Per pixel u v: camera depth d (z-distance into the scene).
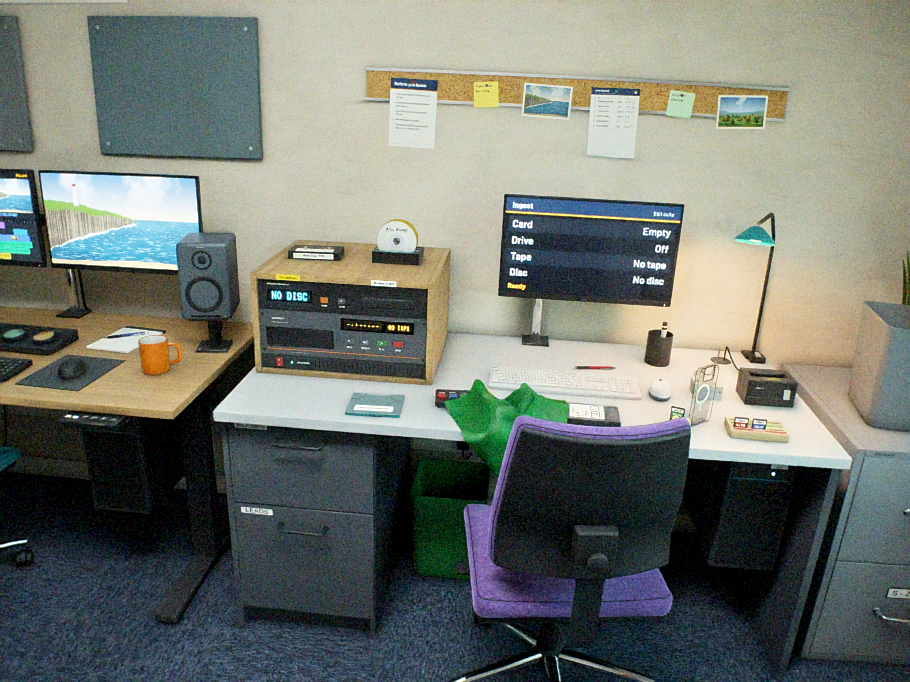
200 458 2.285
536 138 2.288
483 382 2.115
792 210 2.288
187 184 2.236
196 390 1.993
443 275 2.206
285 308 2.047
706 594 2.378
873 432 1.962
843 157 2.218
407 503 2.681
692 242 2.353
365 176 2.379
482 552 1.788
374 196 2.398
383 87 2.266
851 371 2.397
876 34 2.090
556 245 2.236
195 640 2.091
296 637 2.126
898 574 1.984
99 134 2.386
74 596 2.236
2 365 2.042
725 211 2.309
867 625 2.050
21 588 2.254
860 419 2.039
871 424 1.991
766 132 2.216
